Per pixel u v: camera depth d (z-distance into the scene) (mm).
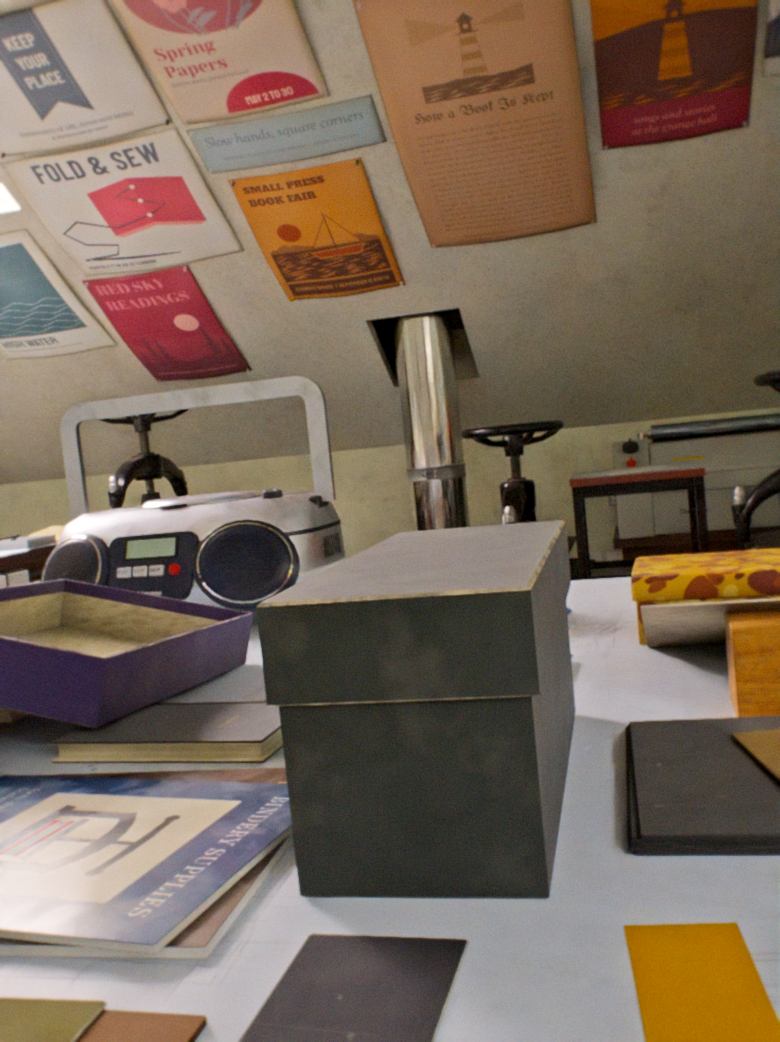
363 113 2424
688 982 321
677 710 620
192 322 3138
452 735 388
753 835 405
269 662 398
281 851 455
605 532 3593
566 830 452
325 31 2237
